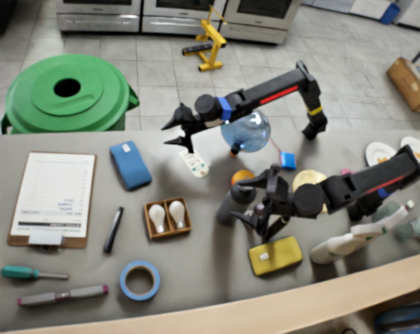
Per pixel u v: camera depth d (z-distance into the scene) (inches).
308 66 124.71
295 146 47.10
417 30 190.58
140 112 89.60
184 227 34.64
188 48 108.55
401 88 132.48
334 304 20.19
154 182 37.98
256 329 18.18
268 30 118.12
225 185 40.19
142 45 107.17
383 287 21.75
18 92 48.69
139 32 111.19
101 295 29.22
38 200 32.77
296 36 136.89
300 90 36.55
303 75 33.76
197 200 38.01
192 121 33.39
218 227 36.64
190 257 33.79
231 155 42.94
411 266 23.40
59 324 26.66
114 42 104.82
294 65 122.40
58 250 30.56
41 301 26.01
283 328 18.55
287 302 19.60
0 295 26.58
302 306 19.65
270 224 38.50
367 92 125.73
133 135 41.14
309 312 19.51
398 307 33.16
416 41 177.90
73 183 35.03
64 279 29.11
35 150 36.28
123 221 34.24
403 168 26.27
